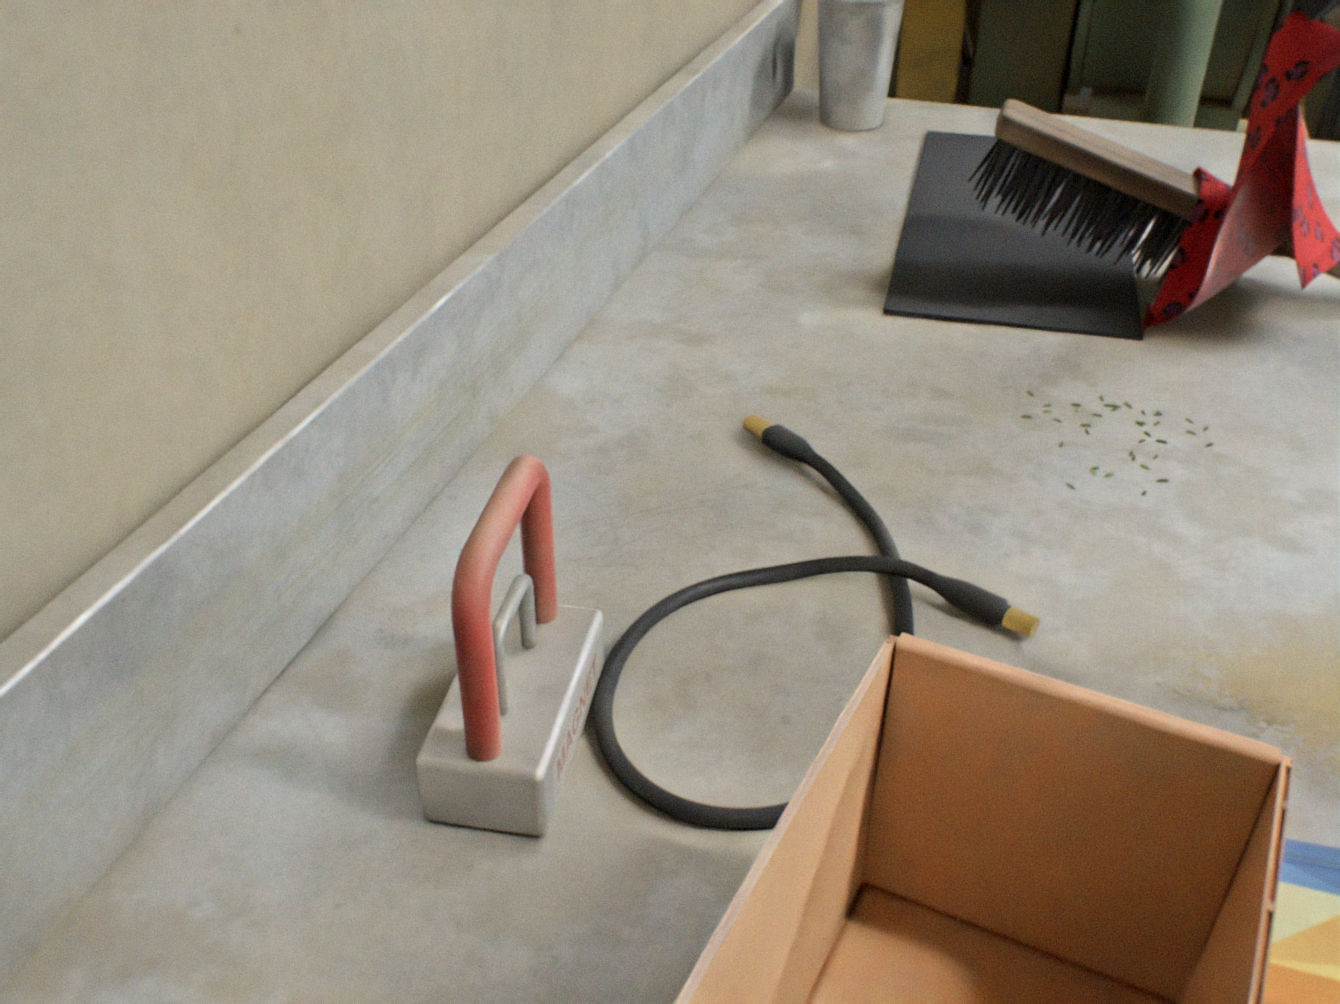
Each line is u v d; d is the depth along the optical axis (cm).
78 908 40.4
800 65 125.2
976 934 39.0
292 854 42.3
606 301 77.6
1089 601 53.8
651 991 38.1
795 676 49.7
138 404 42.1
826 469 60.6
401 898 40.8
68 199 37.5
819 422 66.0
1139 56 127.6
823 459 61.1
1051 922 37.6
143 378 42.1
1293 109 72.5
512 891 41.1
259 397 48.5
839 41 101.4
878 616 52.9
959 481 61.4
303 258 49.6
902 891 39.9
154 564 41.0
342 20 49.2
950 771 36.4
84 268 38.6
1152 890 35.1
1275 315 77.0
